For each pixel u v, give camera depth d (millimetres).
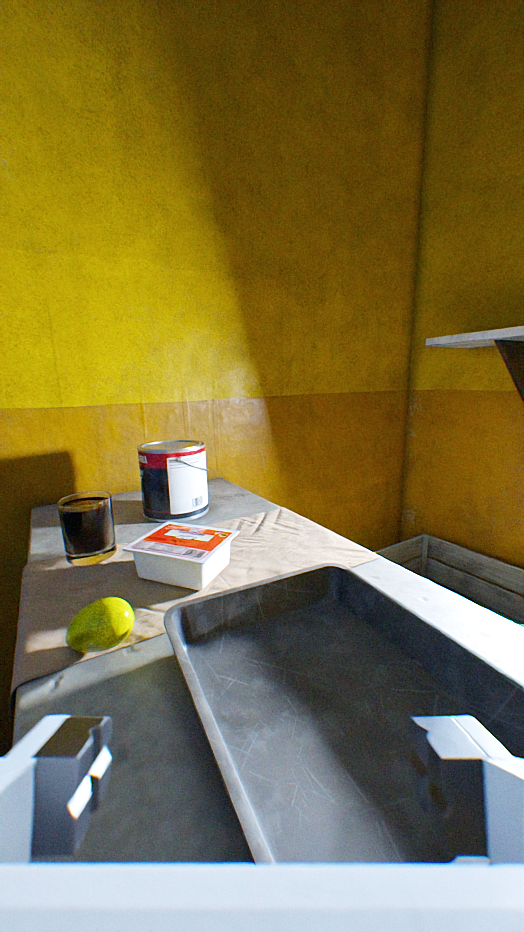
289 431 1280
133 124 893
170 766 287
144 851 235
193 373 1075
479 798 72
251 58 1001
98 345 939
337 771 276
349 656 391
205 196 1005
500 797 70
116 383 976
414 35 1249
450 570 1409
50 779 73
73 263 882
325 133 1149
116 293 939
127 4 846
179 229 987
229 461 1184
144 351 997
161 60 898
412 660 378
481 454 1320
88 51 826
